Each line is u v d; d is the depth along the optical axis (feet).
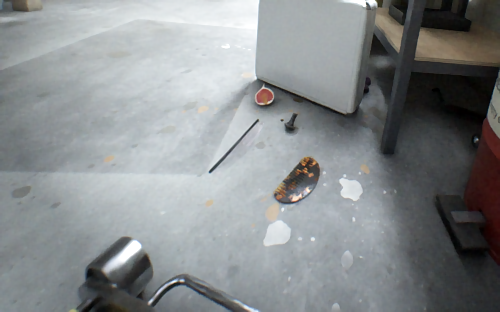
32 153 1.750
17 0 4.142
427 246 1.506
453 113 2.916
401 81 2.018
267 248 1.388
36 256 1.228
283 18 2.719
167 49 3.556
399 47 2.129
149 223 1.430
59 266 1.204
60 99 2.302
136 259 1.094
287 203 1.645
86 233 1.345
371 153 2.168
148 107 2.355
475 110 3.066
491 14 3.586
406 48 1.952
